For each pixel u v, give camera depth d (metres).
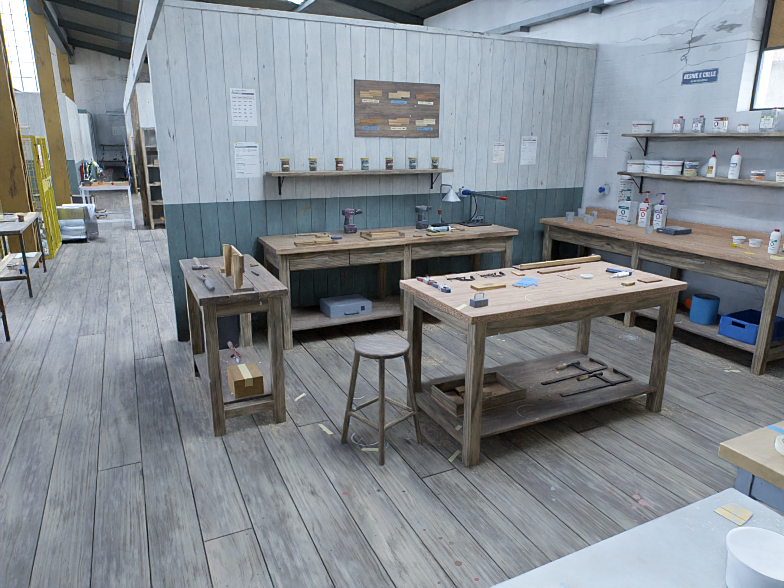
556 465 3.008
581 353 4.115
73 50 20.019
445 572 2.265
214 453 3.103
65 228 9.347
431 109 5.332
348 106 4.977
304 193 4.994
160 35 4.200
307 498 2.718
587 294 3.116
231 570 2.262
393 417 3.516
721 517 1.273
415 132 5.317
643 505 2.683
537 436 3.302
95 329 5.099
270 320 3.244
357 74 4.941
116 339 4.848
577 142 6.241
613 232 5.237
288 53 4.639
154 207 11.121
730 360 4.467
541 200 6.217
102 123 20.968
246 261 3.901
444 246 5.064
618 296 3.140
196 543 2.413
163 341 4.809
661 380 3.542
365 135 5.102
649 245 4.929
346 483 2.839
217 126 4.534
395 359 4.446
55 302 5.925
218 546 2.395
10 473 2.906
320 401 3.726
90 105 20.658
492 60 5.510
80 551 2.361
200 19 4.291
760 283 4.090
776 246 4.261
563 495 2.754
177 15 4.217
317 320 4.827
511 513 2.619
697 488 2.816
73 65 20.128
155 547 2.387
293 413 3.561
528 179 6.065
